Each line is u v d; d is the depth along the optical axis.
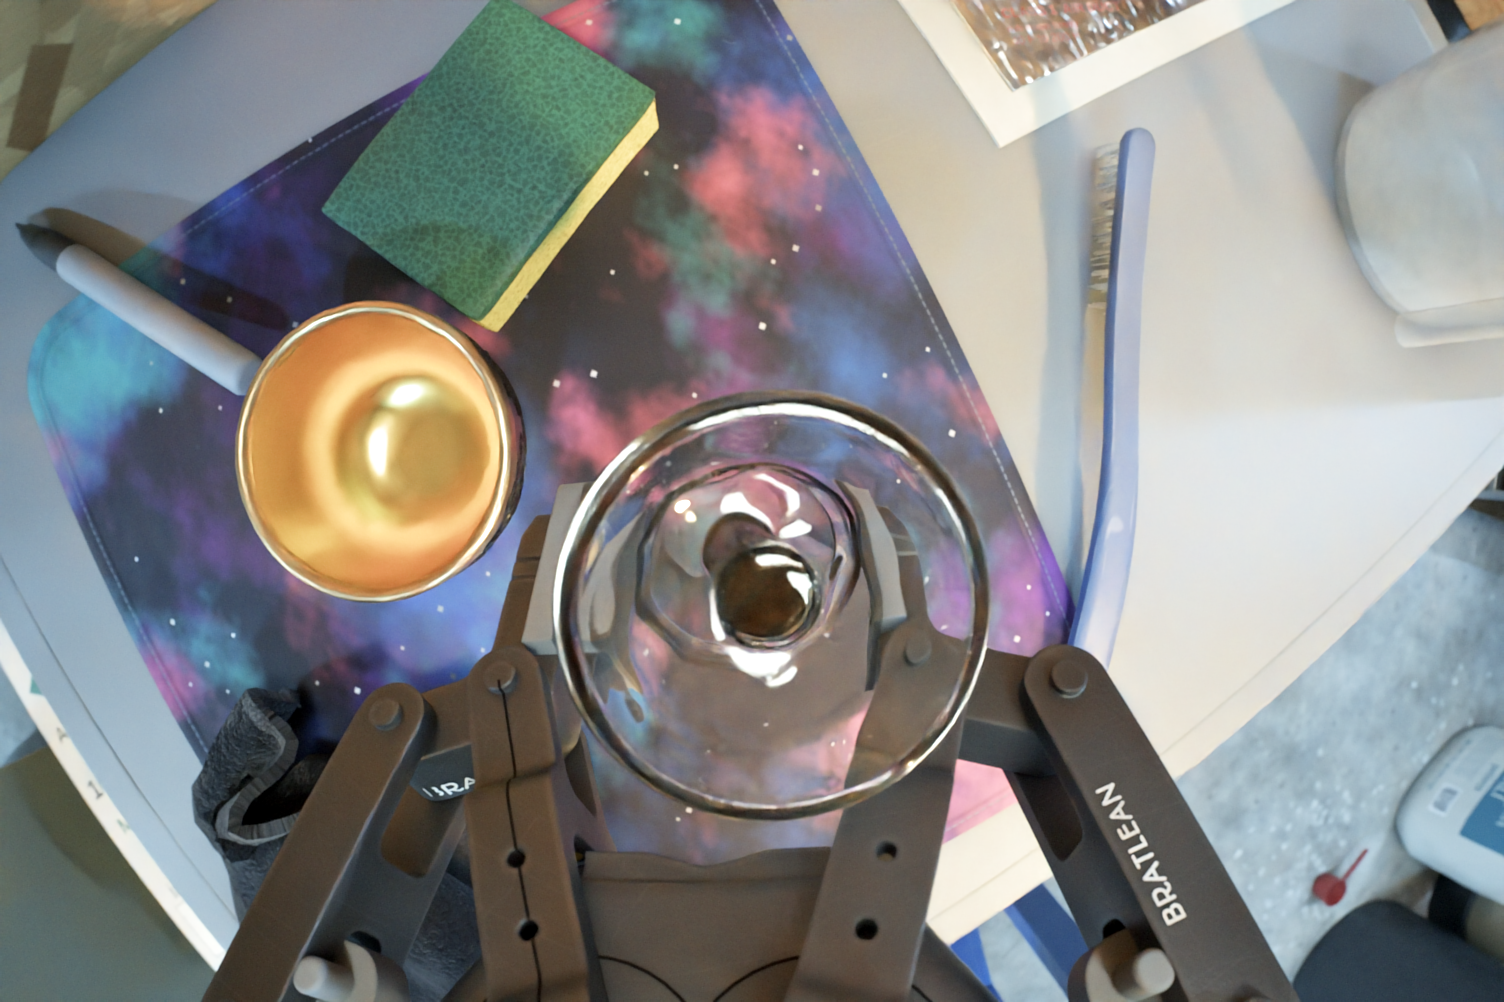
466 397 0.196
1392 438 0.239
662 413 0.210
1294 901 1.274
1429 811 1.200
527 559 0.128
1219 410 0.229
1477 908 1.207
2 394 0.188
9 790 0.494
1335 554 0.239
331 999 0.077
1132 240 0.201
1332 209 0.230
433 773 0.105
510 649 0.108
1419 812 1.220
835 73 0.209
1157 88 0.220
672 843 0.219
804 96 0.208
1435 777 1.236
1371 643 1.245
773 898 0.080
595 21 0.200
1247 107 0.224
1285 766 1.241
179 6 0.181
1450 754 1.250
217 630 0.201
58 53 0.163
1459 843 1.104
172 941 0.568
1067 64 0.213
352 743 0.099
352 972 0.082
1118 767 0.084
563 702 0.112
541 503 0.209
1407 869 1.311
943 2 0.209
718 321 0.210
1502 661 1.301
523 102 0.178
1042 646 0.227
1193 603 0.233
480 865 0.080
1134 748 0.085
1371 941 1.191
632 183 0.205
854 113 0.211
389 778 0.094
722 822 0.220
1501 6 0.226
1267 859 1.254
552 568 0.120
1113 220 0.203
